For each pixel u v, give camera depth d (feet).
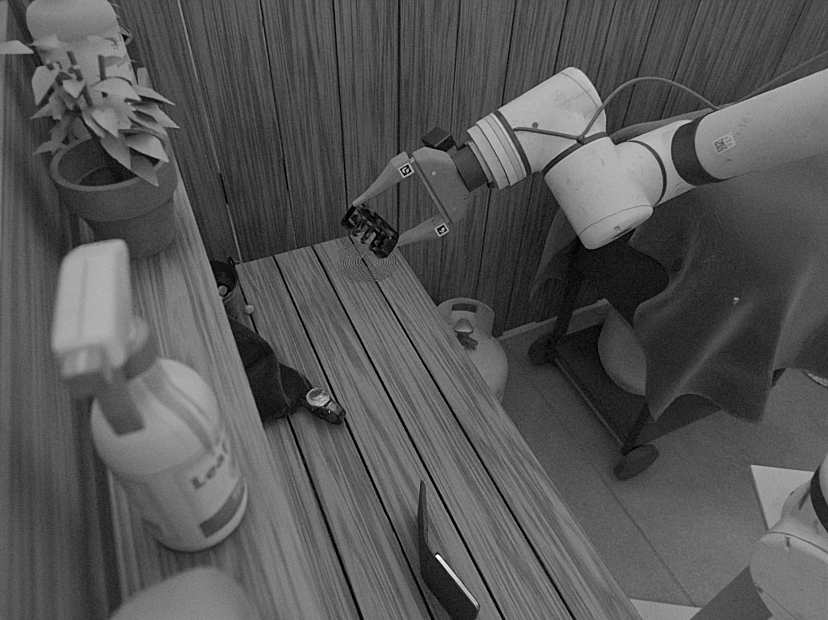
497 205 5.900
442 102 4.834
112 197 1.847
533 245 6.552
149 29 3.611
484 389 3.525
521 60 4.885
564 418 6.752
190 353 1.812
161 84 3.848
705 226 4.175
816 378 7.191
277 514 1.470
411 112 4.775
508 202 5.937
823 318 5.055
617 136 4.705
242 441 1.608
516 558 2.847
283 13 3.873
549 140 2.614
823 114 2.057
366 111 4.607
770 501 3.139
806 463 6.426
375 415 3.383
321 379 3.547
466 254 6.195
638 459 5.945
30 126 2.203
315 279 4.136
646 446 5.971
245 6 3.755
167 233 2.110
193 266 2.079
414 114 4.799
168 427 1.105
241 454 1.581
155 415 1.097
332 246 4.381
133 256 2.084
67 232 2.391
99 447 1.121
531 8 4.606
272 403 3.269
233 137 4.296
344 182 4.954
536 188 5.969
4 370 1.224
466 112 5.004
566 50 5.004
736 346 4.743
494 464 3.188
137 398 1.077
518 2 4.526
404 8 4.186
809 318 4.936
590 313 7.895
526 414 6.777
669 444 6.551
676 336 4.699
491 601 2.710
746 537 5.846
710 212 4.128
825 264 4.309
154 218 2.004
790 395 7.047
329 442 3.256
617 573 5.580
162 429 1.100
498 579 2.778
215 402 1.231
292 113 4.358
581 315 7.866
